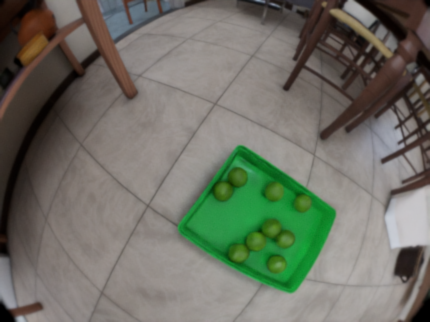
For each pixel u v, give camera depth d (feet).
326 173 1.555
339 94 2.160
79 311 0.623
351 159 1.635
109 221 1.292
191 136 1.697
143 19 3.440
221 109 1.850
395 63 0.396
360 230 1.228
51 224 1.135
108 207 1.351
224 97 1.927
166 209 1.389
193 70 2.144
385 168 1.581
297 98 1.996
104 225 1.267
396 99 1.305
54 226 1.136
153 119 1.779
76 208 1.296
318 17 1.370
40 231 1.034
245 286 1.090
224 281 1.118
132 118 1.786
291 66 2.332
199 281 1.113
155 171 1.533
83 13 0.590
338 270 1.049
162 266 1.158
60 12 0.848
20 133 1.274
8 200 0.951
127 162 1.559
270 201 1.430
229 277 1.136
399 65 0.366
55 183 1.381
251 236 1.170
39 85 1.402
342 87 2.228
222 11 3.553
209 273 1.152
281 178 1.418
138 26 3.151
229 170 1.548
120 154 1.593
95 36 0.883
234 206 1.411
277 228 1.150
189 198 1.440
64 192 1.352
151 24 3.128
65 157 1.545
